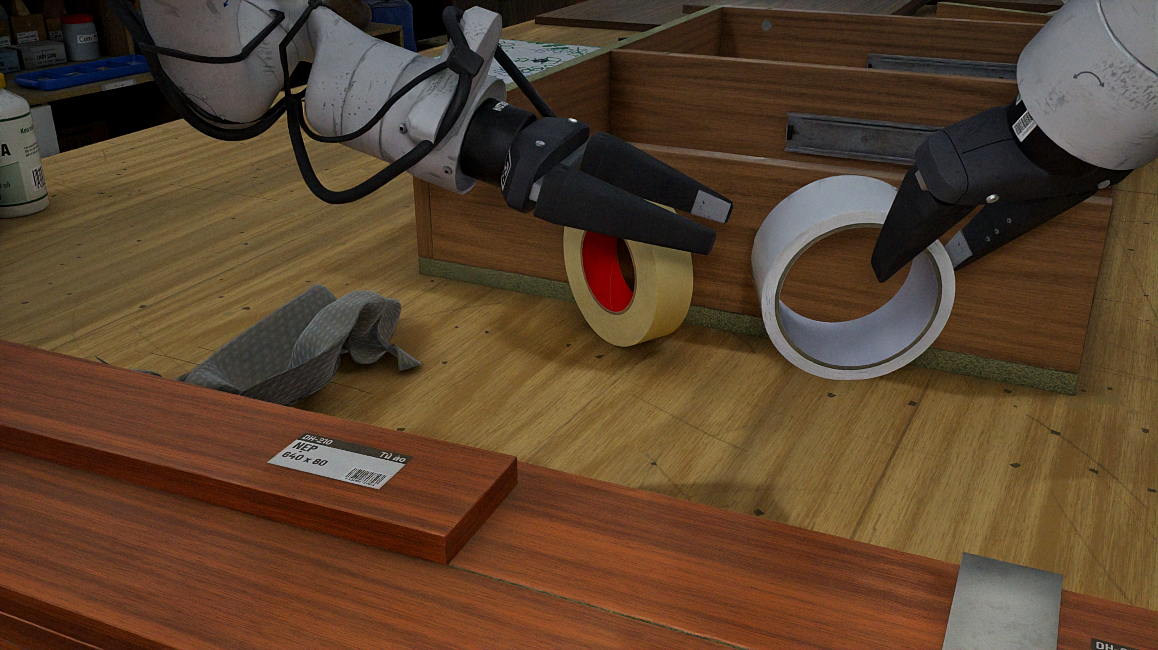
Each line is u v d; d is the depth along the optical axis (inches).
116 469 23.87
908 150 48.62
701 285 37.53
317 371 32.24
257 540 21.87
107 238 47.03
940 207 20.59
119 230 47.98
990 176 19.74
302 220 49.02
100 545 21.76
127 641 19.56
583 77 51.32
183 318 39.13
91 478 24.05
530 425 31.82
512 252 40.57
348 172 55.97
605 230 24.56
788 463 29.78
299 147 27.11
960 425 31.61
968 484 28.75
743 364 35.36
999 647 18.77
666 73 52.54
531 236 39.93
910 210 21.35
